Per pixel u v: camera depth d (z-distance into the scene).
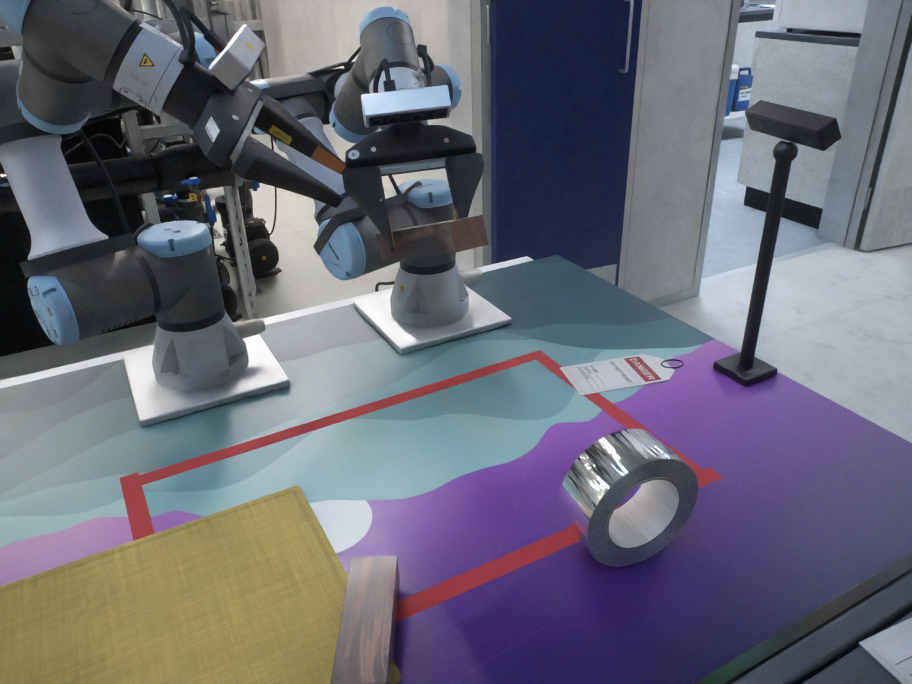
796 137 0.817
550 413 0.915
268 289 3.140
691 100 2.531
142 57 0.594
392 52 0.796
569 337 1.095
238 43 0.606
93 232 0.847
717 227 3.698
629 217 2.613
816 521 0.731
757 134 3.815
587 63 2.152
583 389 0.960
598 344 1.073
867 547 0.697
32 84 0.631
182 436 0.890
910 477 0.787
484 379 0.992
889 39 3.005
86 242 0.830
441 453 0.846
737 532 0.720
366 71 0.817
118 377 1.022
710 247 3.452
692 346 1.060
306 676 0.582
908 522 0.726
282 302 3.016
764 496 0.766
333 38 4.414
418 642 0.613
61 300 0.812
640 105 2.430
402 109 0.724
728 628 0.618
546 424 0.893
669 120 2.519
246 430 0.898
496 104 2.097
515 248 2.333
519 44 2.046
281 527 0.737
